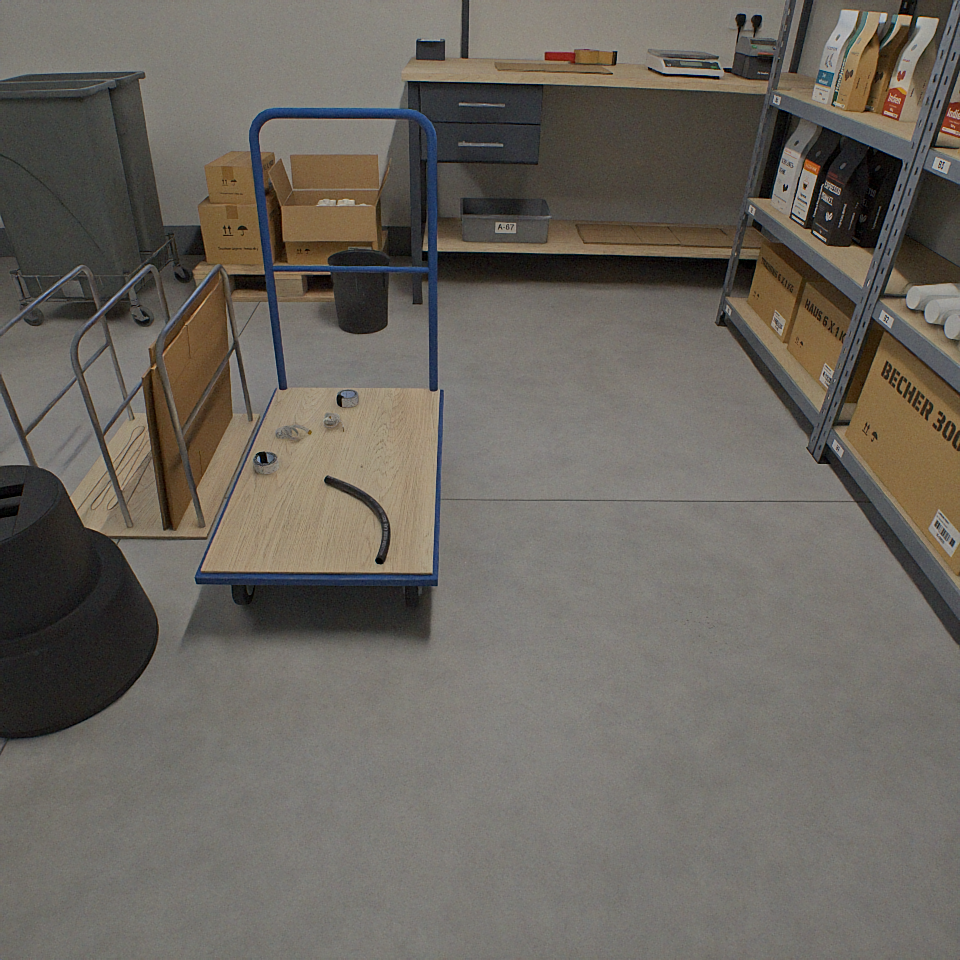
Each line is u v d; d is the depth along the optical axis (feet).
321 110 5.409
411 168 8.787
